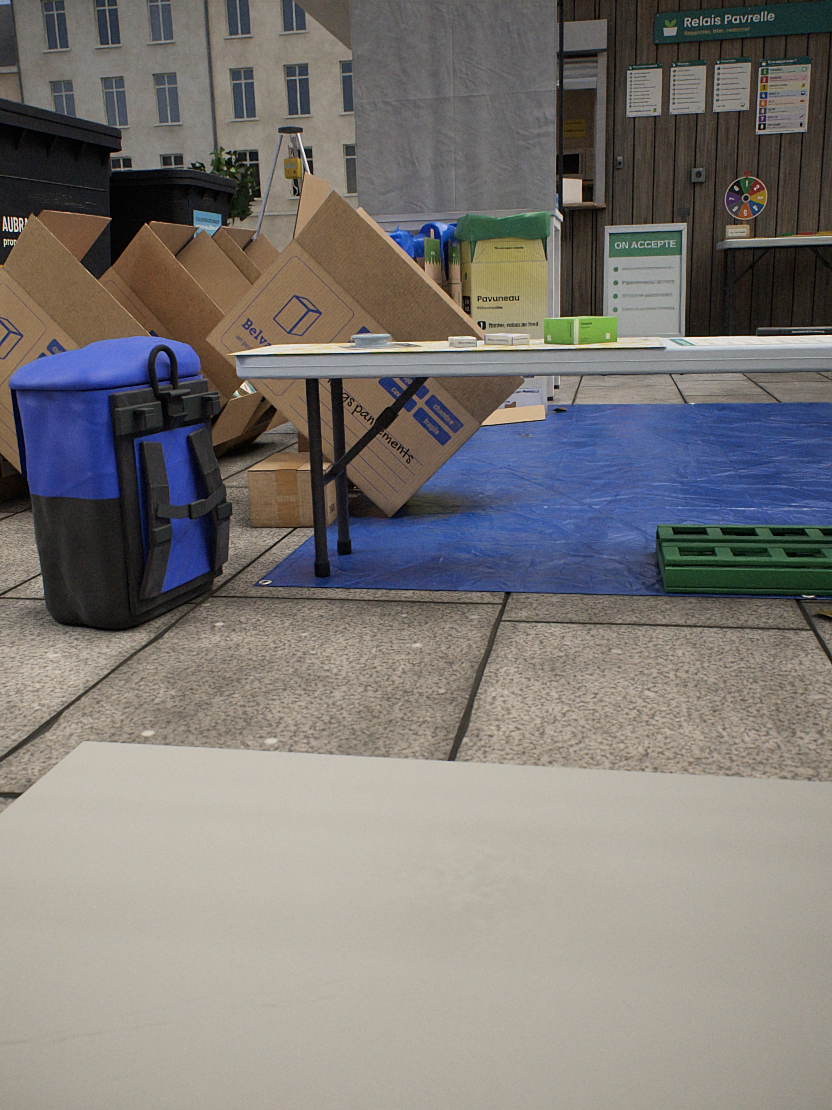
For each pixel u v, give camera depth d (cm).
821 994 80.6
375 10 455.4
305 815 110.4
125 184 390.5
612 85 642.0
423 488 286.3
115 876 99.9
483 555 214.2
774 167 637.0
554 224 471.1
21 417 168.5
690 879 96.5
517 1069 73.9
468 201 468.3
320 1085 73.0
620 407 452.0
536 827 106.5
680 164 646.2
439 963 85.7
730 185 629.4
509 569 203.2
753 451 329.3
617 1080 72.6
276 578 201.8
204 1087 73.1
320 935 89.9
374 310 238.3
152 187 392.3
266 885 97.6
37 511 172.6
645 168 650.4
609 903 93.2
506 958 86.0
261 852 103.4
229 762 123.3
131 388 167.3
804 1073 72.7
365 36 458.6
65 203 346.4
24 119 314.9
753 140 635.3
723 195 646.1
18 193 322.1
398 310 236.6
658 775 116.8
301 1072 74.2
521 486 284.7
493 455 336.8
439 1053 75.7
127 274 297.6
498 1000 81.0
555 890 95.4
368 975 84.5
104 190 367.7
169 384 175.8
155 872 100.4
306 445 286.5
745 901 92.9
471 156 463.0
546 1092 71.7
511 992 81.9
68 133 337.1
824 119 625.9
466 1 447.5
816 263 646.5
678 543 194.3
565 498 267.5
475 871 98.9
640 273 594.8
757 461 311.8
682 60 631.4
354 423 245.7
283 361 187.5
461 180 466.5
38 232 245.4
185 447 179.9
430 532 235.4
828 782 114.0
